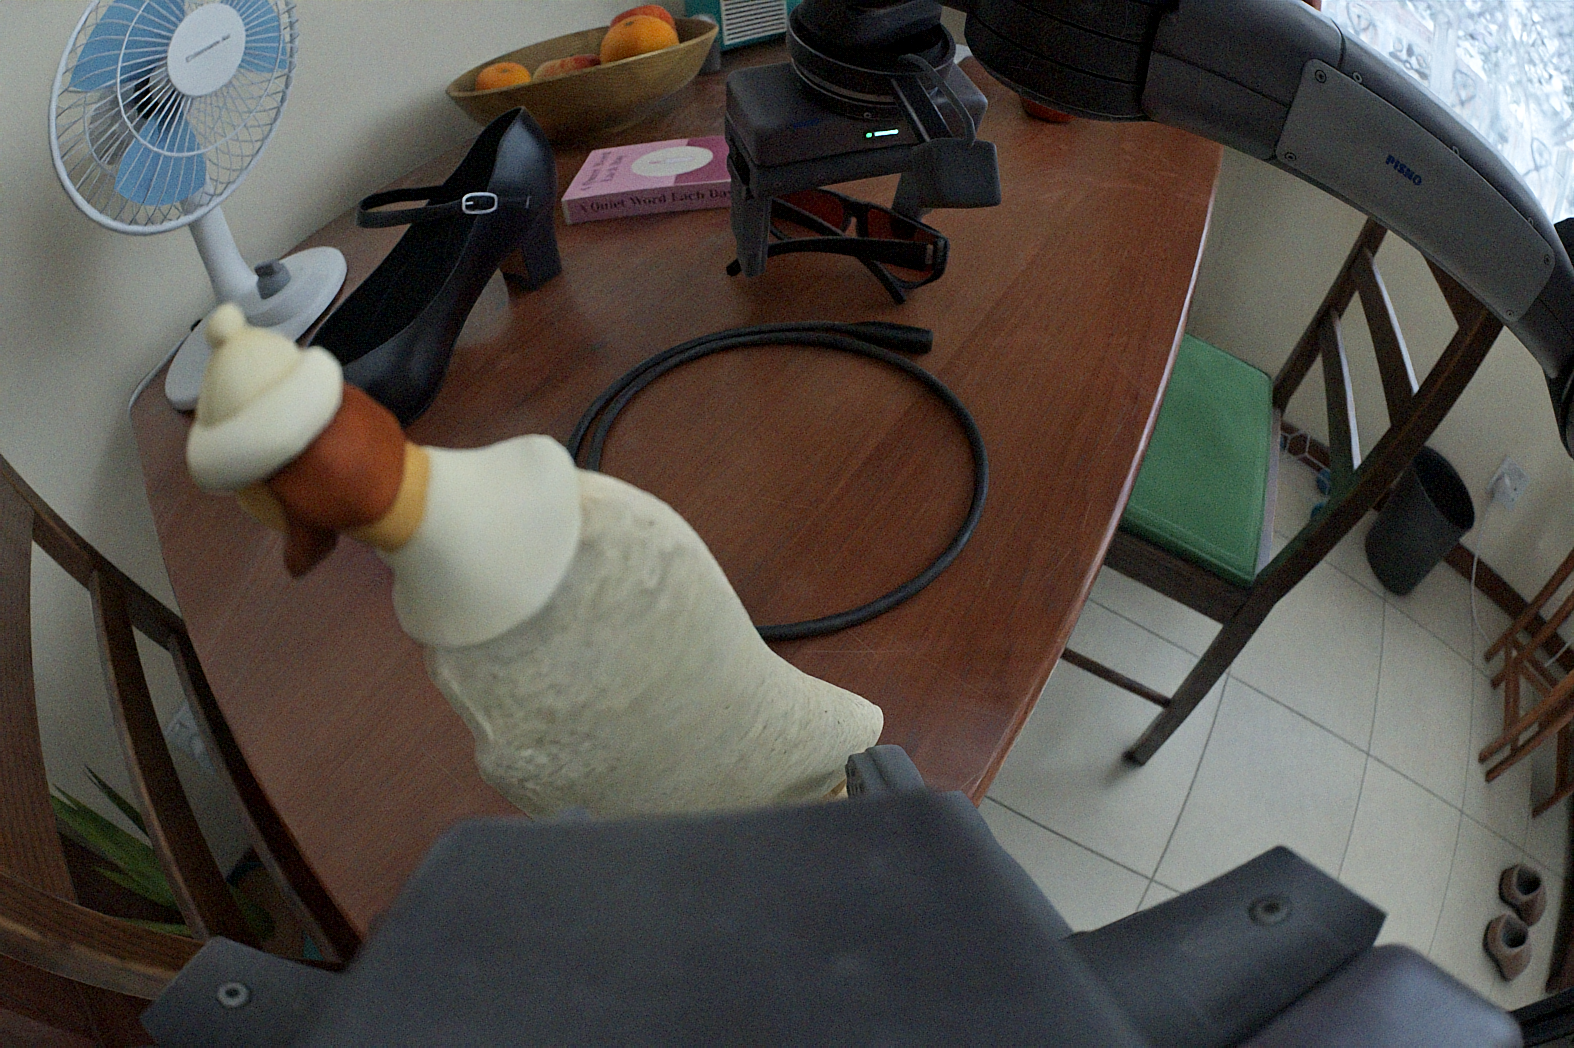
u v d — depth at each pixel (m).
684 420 0.319
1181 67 0.133
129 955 0.104
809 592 0.258
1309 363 0.699
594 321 0.377
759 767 0.105
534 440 0.059
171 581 0.276
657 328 0.368
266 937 0.571
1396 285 0.840
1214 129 0.148
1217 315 1.231
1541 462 0.671
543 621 0.058
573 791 0.075
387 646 0.249
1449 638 0.914
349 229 0.542
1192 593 0.641
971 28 0.167
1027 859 0.839
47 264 0.276
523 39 0.666
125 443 0.457
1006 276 0.389
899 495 0.285
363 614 0.259
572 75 0.471
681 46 0.503
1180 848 0.806
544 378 0.347
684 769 0.087
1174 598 0.662
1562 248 0.068
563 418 0.326
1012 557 0.262
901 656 0.239
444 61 0.597
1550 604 0.746
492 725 0.061
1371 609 1.006
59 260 0.290
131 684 0.275
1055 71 0.154
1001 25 0.152
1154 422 0.309
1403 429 0.359
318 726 0.224
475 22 0.595
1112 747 0.931
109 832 0.379
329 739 0.221
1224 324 1.232
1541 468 0.676
